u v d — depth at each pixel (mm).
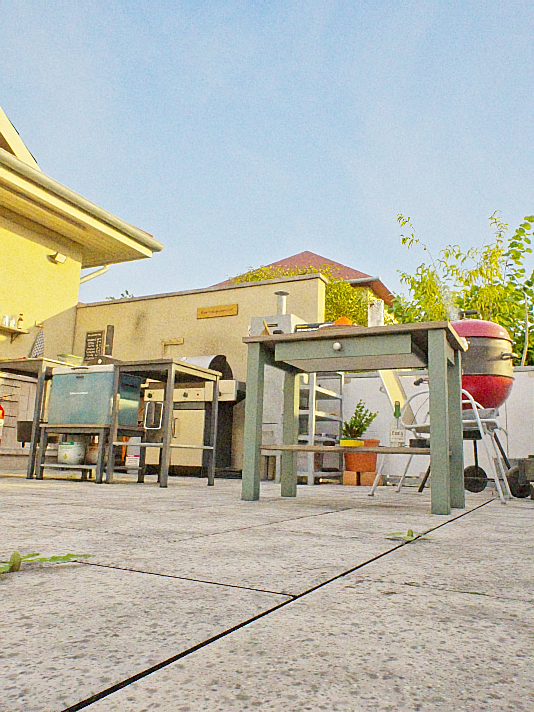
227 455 5390
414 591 743
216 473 5092
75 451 3578
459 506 2330
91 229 6600
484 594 739
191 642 505
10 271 6109
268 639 521
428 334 2121
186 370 3379
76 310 6951
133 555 936
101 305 6778
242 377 5673
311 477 4211
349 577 832
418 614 628
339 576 847
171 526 1355
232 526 1399
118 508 1778
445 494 1988
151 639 509
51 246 6645
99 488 2831
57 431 3533
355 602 672
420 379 3747
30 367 4031
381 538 1271
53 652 466
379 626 576
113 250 7248
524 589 781
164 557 928
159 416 3423
